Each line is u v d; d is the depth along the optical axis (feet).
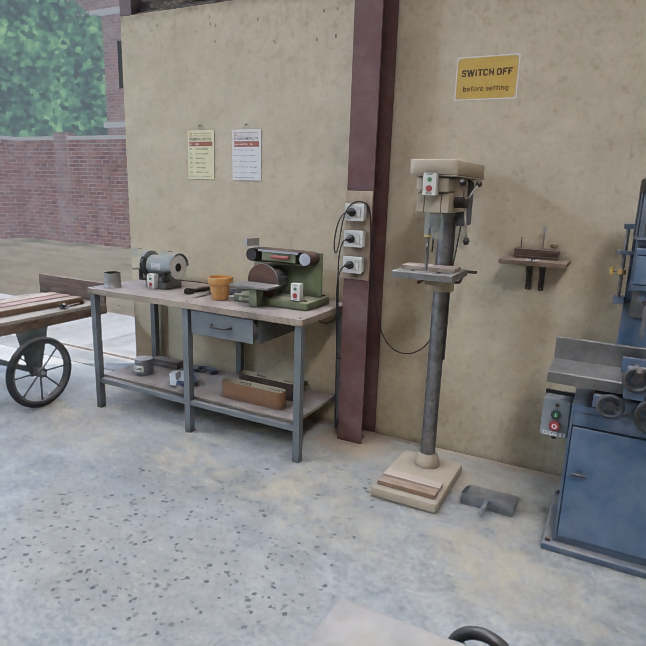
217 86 11.348
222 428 11.192
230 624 6.203
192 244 12.414
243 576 6.972
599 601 6.739
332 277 10.977
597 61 8.284
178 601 6.520
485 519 8.359
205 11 11.145
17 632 6.000
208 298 10.752
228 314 9.919
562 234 8.945
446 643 2.419
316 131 10.545
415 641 2.424
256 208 11.475
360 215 9.505
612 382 6.882
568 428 7.898
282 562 7.255
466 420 10.274
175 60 11.693
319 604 6.544
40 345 11.914
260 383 11.054
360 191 9.596
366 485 9.211
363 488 9.116
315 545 7.622
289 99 10.674
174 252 12.694
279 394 10.272
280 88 10.716
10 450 10.006
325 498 8.786
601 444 7.177
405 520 8.268
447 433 10.494
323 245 10.934
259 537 7.757
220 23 11.043
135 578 6.875
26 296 13.012
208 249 12.237
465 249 9.692
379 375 10.914
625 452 7.064
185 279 12.697
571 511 7.514
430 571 7.175
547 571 7.247
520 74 8.784
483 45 8.948
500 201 9.279
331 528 8.015
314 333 11.408
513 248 9.327
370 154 9.431
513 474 9.730
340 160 10.435
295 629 6.163
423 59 9.411
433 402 9.261
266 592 6.710
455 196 8.115
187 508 8.394
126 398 12.583
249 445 10.497
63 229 43.374
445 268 8.048
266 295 10.330
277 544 7.617
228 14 10.924
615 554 7.400
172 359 12.593
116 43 53.095
